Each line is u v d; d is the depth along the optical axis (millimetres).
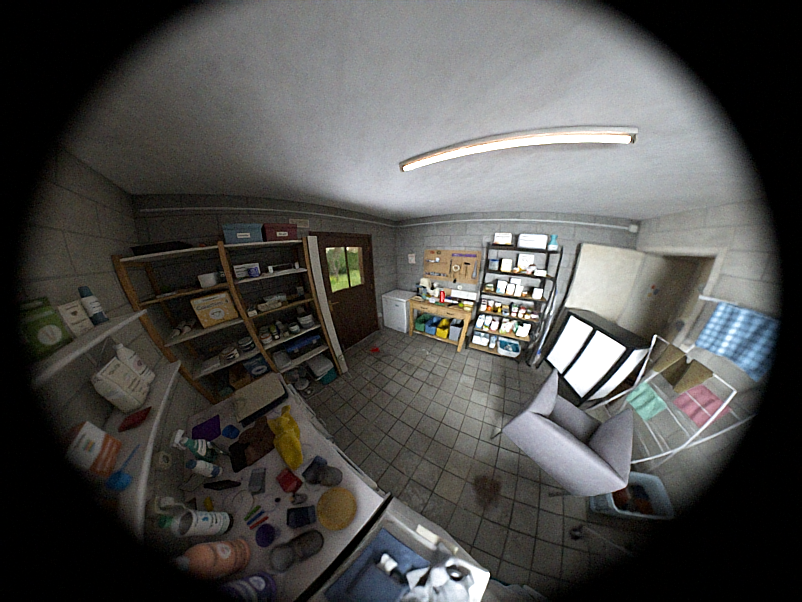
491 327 1863
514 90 165
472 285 2195
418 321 2672
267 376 661
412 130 440
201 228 609
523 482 380
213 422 320
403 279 2989
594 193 570
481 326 1941
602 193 523
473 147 497
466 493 415
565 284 1364
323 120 336
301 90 183
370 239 2196
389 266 2771
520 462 529
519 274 1424
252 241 772
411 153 625
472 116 321
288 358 1188
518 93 171
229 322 712
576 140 233
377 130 436
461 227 2010
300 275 1389
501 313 1734
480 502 336
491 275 1972
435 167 770
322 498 185
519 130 331
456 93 229
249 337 881
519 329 1613
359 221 1948
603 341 689
